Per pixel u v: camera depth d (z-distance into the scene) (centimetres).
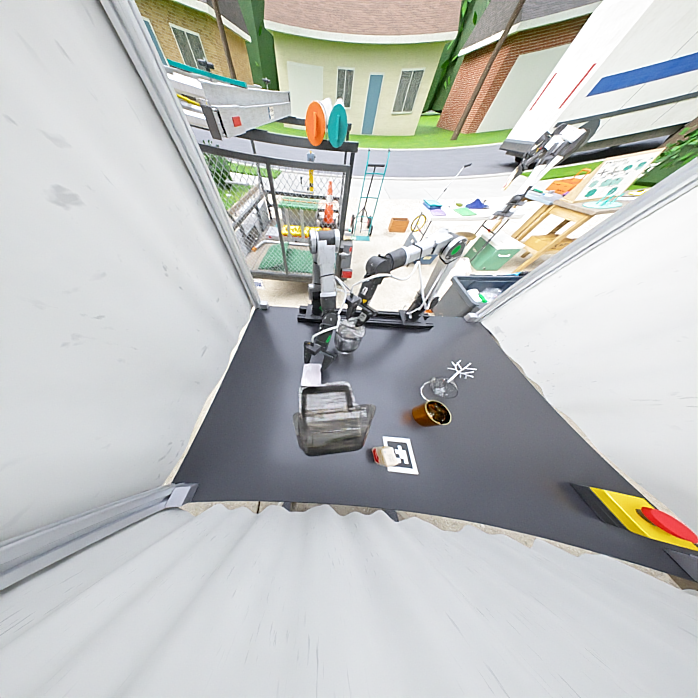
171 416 47.7
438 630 20.1
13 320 26.1
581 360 62.3
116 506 34.0
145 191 39.8
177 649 16.8
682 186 52.9
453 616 21.8
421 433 57.9
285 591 22.3
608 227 58.9
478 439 58.1
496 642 20.1
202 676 15.7
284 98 200.6
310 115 101.4
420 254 50.1
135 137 38.2
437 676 16.8
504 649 19.8
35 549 27.2
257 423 57.2
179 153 47.4
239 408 59.8
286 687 15.1
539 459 56.4
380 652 18.6
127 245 36.0
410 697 16.6
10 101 27.2
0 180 25.8
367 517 44.3
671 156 483.1
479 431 59.6
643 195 55.8
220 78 110.9
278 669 16.2
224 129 92.7
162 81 40.2
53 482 30.3
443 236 49.7
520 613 24.9
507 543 43.3
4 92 27.0
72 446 31.2
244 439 54.3
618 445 57.1
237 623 19.0
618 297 58.1
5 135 26.7
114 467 36.6
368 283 52.3
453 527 108.9
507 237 284.2
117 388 35.9
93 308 31.3
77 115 32.6
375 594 23.8
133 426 39.1
